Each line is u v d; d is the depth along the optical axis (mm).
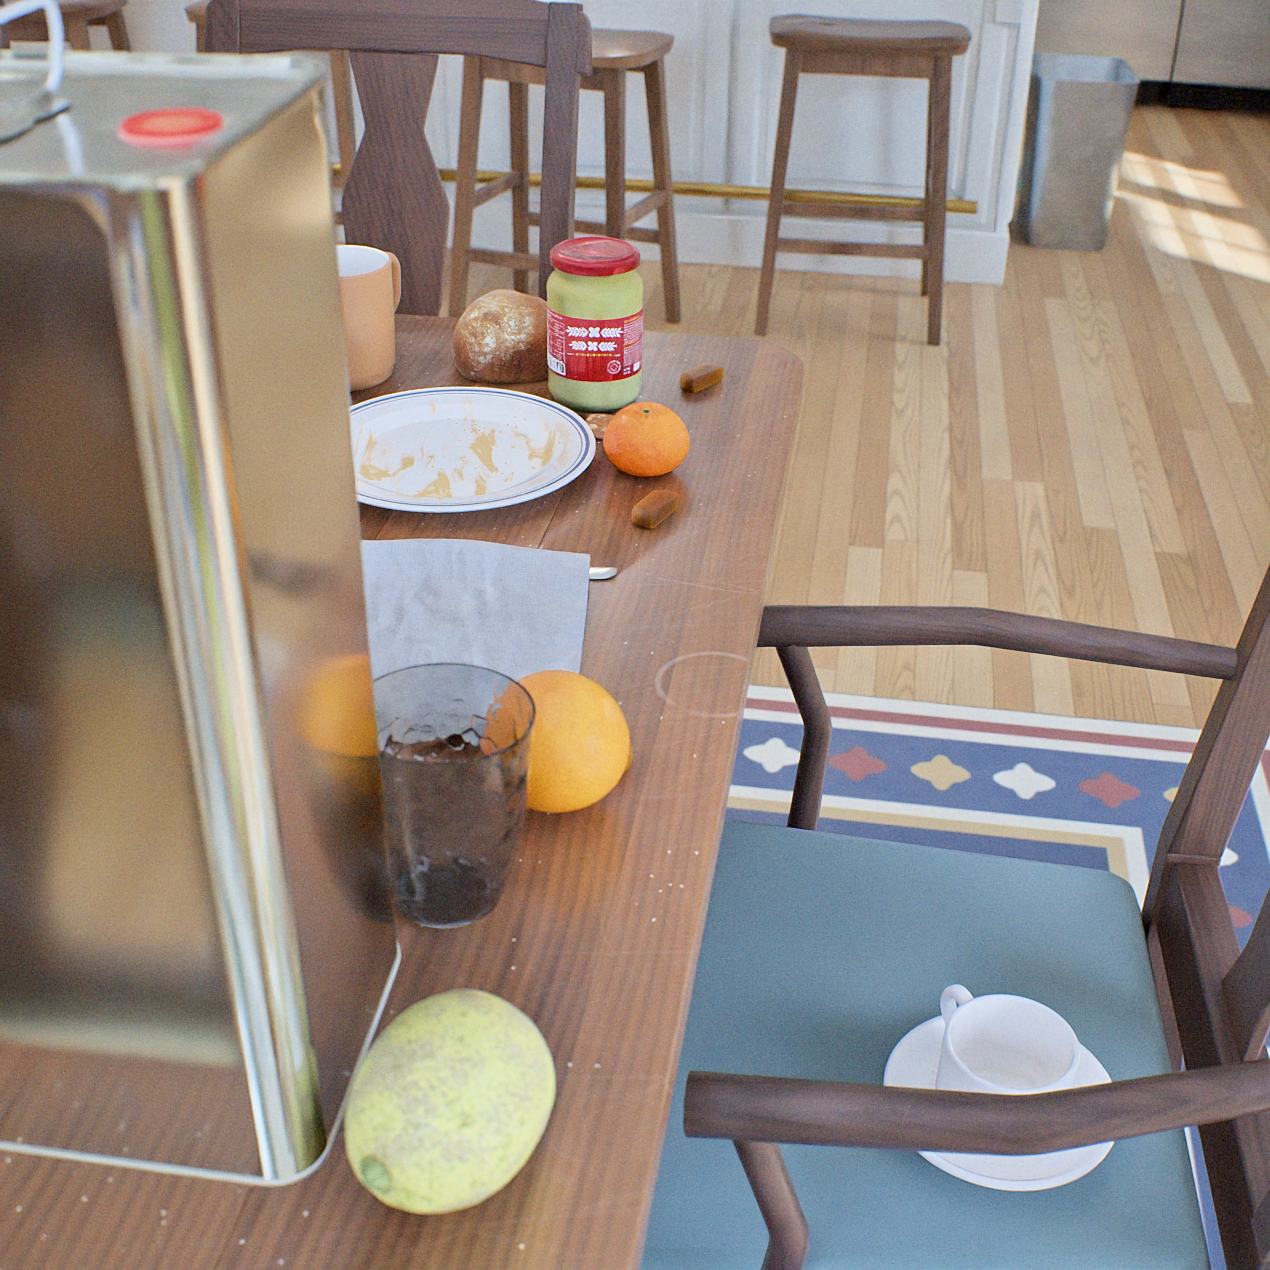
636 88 3728
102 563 472
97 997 571
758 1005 1107
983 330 3555
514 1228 600
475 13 1641
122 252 419
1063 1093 792
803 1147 1000
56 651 491
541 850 793
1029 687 2312
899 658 2375
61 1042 587
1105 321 3623
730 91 3714
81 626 485
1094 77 4099
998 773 2123
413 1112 562
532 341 1280
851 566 2613
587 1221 603
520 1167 625
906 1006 1107
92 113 487
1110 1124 781
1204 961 1108
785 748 2165
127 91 512
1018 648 1188
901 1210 959
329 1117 629
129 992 568
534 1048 601
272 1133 600
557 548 1060
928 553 2656
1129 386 3294
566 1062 673
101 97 505
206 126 461
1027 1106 783
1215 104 5439
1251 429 3119
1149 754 2164
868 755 2154
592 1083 663
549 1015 696
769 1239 860
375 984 686
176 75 532
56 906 550
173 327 434
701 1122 802
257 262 474
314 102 512
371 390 1284
